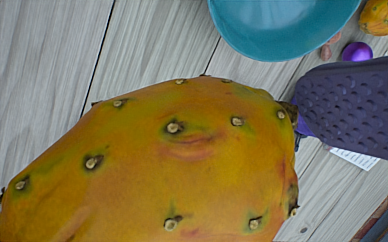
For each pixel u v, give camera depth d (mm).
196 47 463
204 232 75
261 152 87
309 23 446
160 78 472
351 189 756
